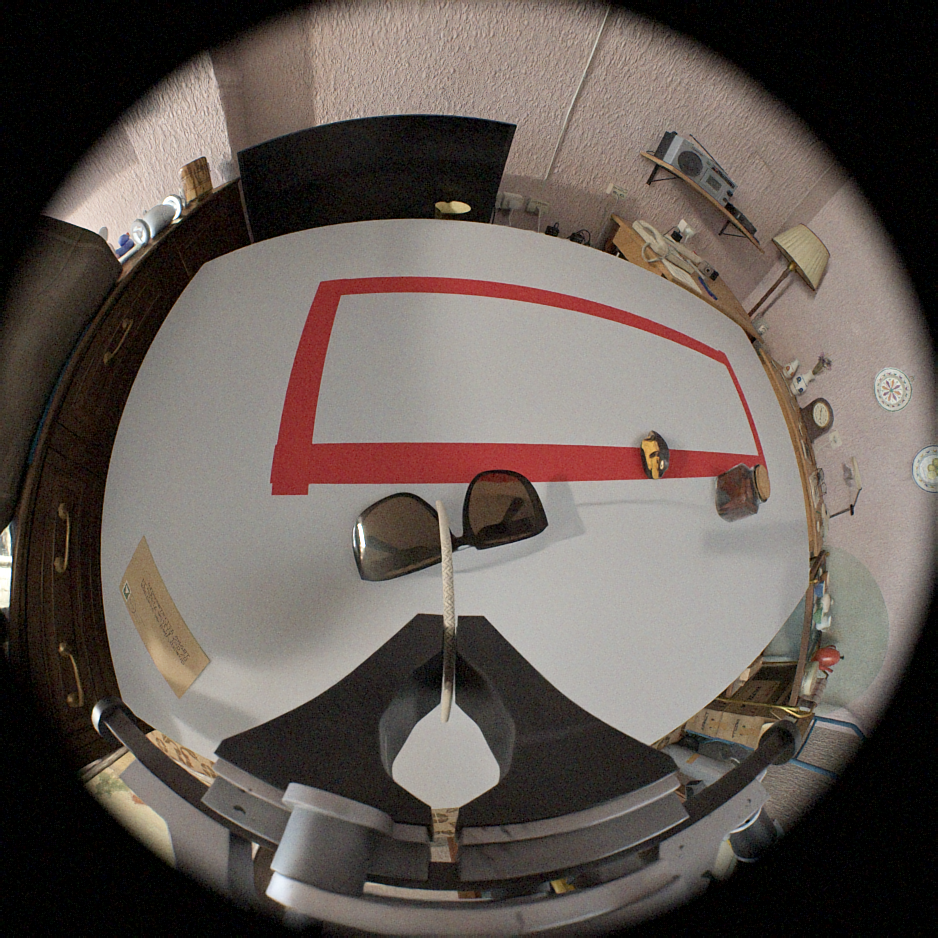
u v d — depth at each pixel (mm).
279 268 333
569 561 253
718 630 243
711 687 212
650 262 685
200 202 267
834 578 386
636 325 384
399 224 397
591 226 845
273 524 227
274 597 207
